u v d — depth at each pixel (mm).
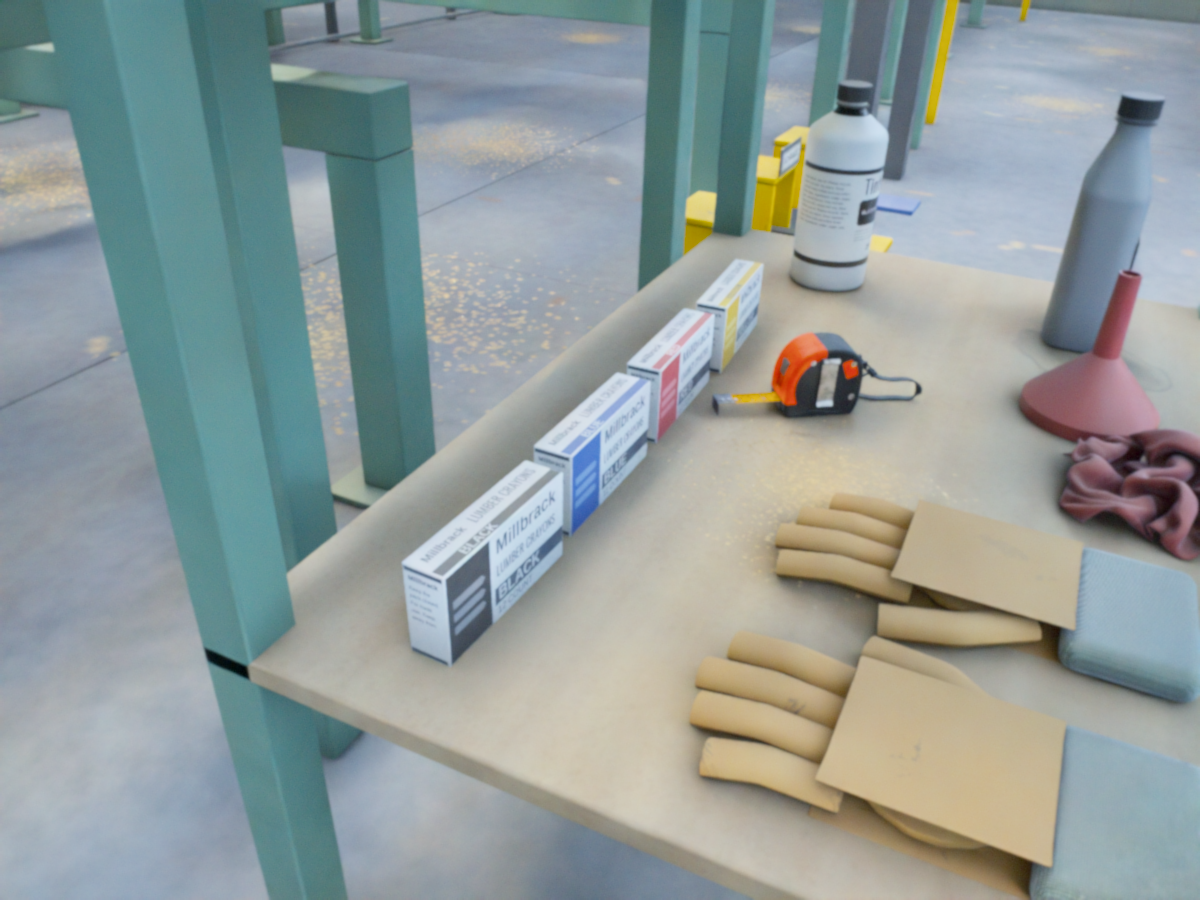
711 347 832
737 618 581
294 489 728
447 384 1516
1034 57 4611
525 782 475
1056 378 801
